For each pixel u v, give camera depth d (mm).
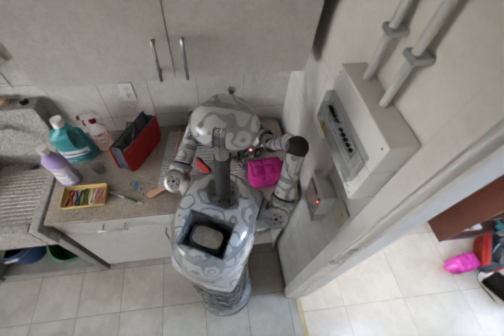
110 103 1395
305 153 796
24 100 1286
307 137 1224
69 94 1317
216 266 736
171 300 1877
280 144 873
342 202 923
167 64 917
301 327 1796
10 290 1897
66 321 1796
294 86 1336
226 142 595
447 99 489
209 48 887
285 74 1377
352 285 1949
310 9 818
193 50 886
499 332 1798
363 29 722
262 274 1984
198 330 1778
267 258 2050
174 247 766
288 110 1475
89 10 746
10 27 758
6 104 1249
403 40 582
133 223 1383
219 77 1345
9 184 1454
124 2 739
